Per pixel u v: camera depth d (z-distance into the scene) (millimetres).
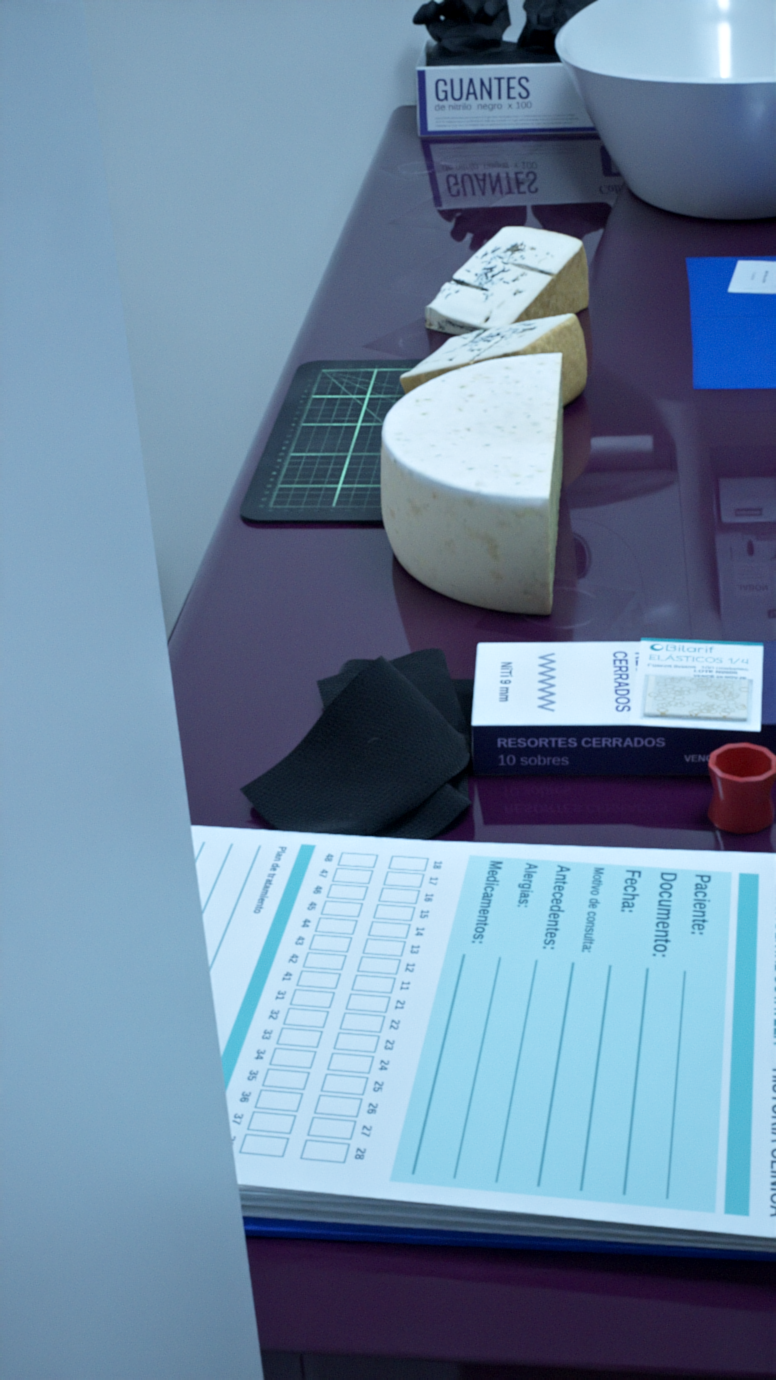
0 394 333
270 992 775
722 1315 646
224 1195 532
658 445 1262
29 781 351
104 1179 406
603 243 1626
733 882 821
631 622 1060
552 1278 664
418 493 1072
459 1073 728
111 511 406
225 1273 535
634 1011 753
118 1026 417
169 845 462
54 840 368
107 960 407
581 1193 672
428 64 1921
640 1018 749
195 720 995
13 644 341
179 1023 475
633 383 1356
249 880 841
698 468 1228
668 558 1123
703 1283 659
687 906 808
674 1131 695
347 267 1608
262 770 951
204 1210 506
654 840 883
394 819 893
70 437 375
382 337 1462
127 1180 426
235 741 976
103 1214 406
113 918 411
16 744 344
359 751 911
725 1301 651
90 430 389
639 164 1652
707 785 919
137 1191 435
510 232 1497
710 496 1192
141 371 2267
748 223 1652
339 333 1474
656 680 941
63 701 373
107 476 403
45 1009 363
